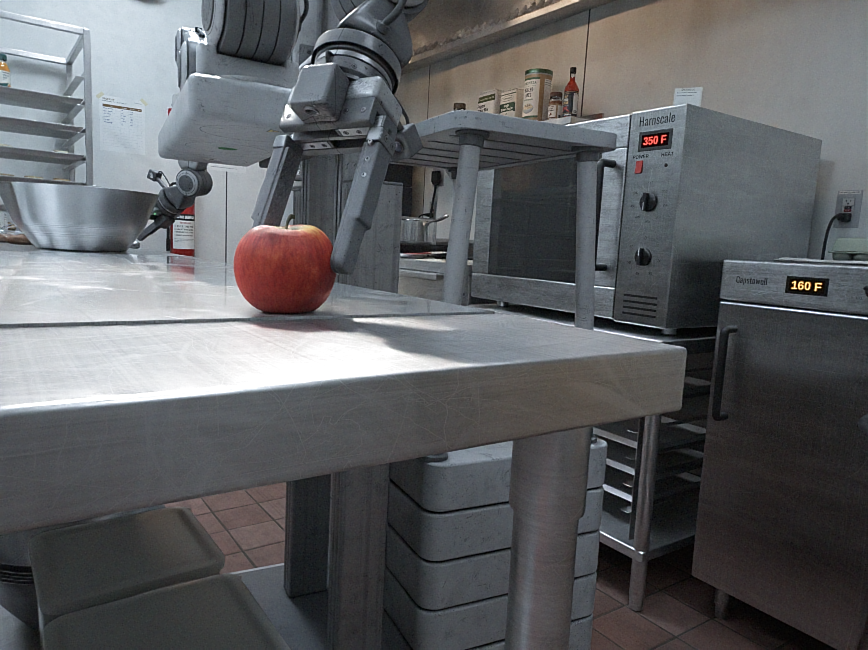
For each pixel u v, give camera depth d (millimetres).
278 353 299
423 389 278
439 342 357
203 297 510
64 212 1226
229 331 357
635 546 1707
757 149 1749
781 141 1813
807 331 1440
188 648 717
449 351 329
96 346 293
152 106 3462
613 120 1732
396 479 1080
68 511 204
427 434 282
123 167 3420
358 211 438
